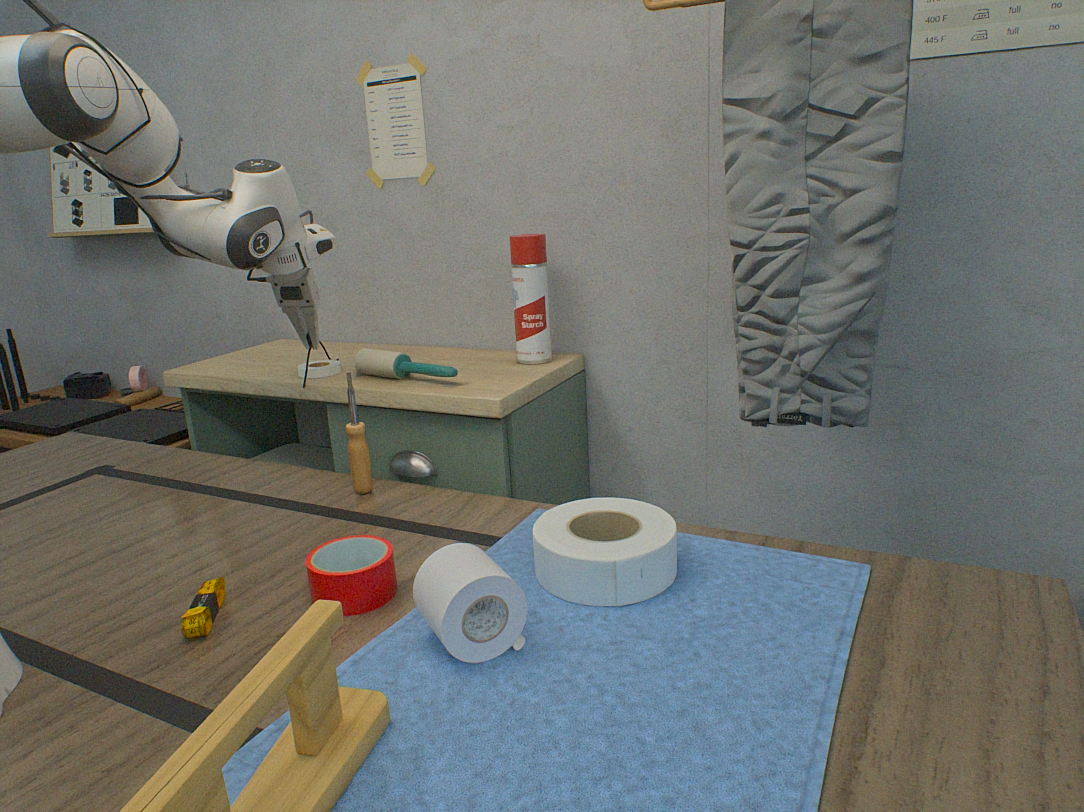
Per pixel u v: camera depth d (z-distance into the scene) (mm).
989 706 596
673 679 649
